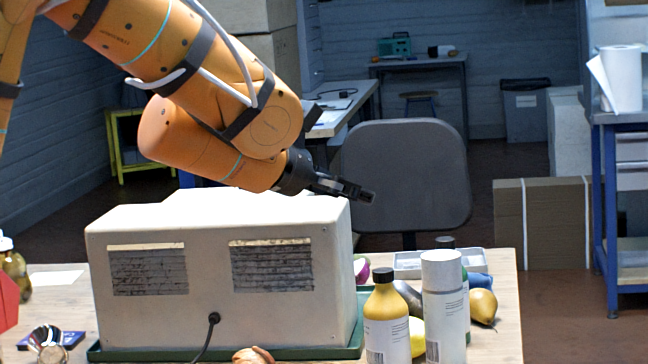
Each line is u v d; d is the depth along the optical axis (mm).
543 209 4945
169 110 1367
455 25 8608
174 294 1796
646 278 4197
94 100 8133
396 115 8857
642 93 4358
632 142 4078
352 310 1869
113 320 1833
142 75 1210
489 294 1879
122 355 1835
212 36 1220
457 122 8794
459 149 2933
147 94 8973
